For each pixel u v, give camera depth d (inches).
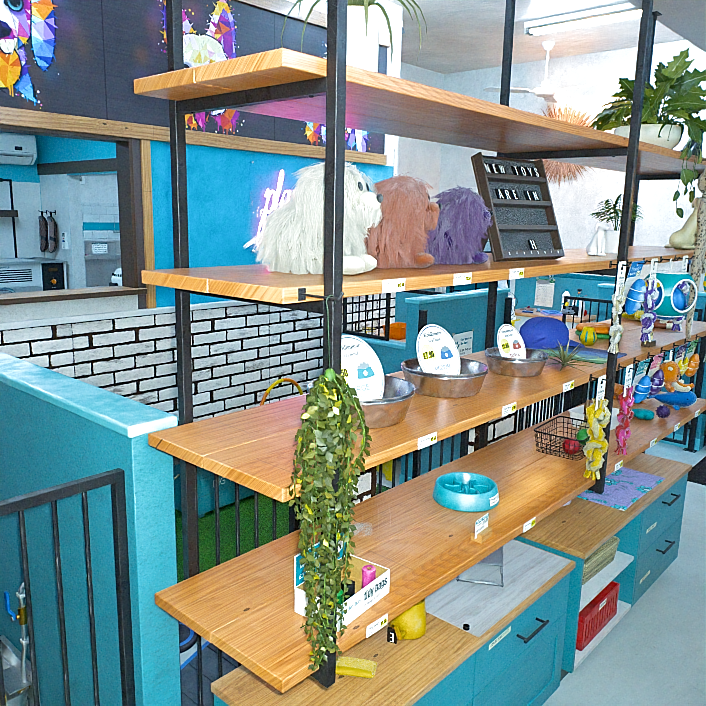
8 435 81.62
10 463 82.40
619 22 221.04
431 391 72.75
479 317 187.75
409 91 51.76
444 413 67.20
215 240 170.88
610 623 113.94
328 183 46.26
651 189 254.28
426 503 83.17
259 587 63.70
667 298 96.04
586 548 99.27
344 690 68.53
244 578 65.22
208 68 47.20
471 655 76.93
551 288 286.21
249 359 183.49
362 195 55.14
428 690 69.90
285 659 53.49
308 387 63.98
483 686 80.42
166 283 54.22
